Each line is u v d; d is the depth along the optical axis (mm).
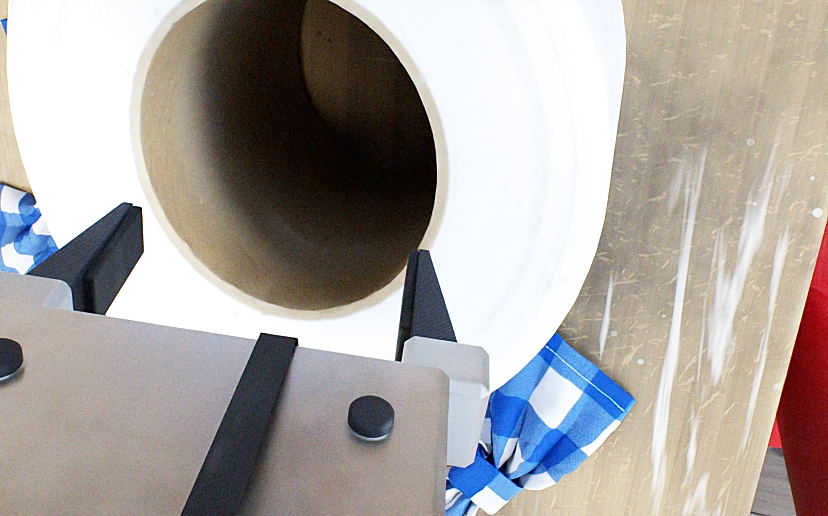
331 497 94
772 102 259
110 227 153
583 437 315
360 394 109
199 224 220
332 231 251
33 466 92
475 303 195
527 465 320
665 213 283
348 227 255
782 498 1351
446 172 183
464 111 176
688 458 320
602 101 169
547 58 167
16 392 101
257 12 242
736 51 256
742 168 270
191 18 194
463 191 184
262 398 101
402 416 107
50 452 94
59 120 206
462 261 191
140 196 208
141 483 92
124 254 155
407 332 142
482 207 184
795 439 927
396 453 101
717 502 325
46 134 209
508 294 191
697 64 261
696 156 272
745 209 275
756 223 276
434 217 189
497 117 175
